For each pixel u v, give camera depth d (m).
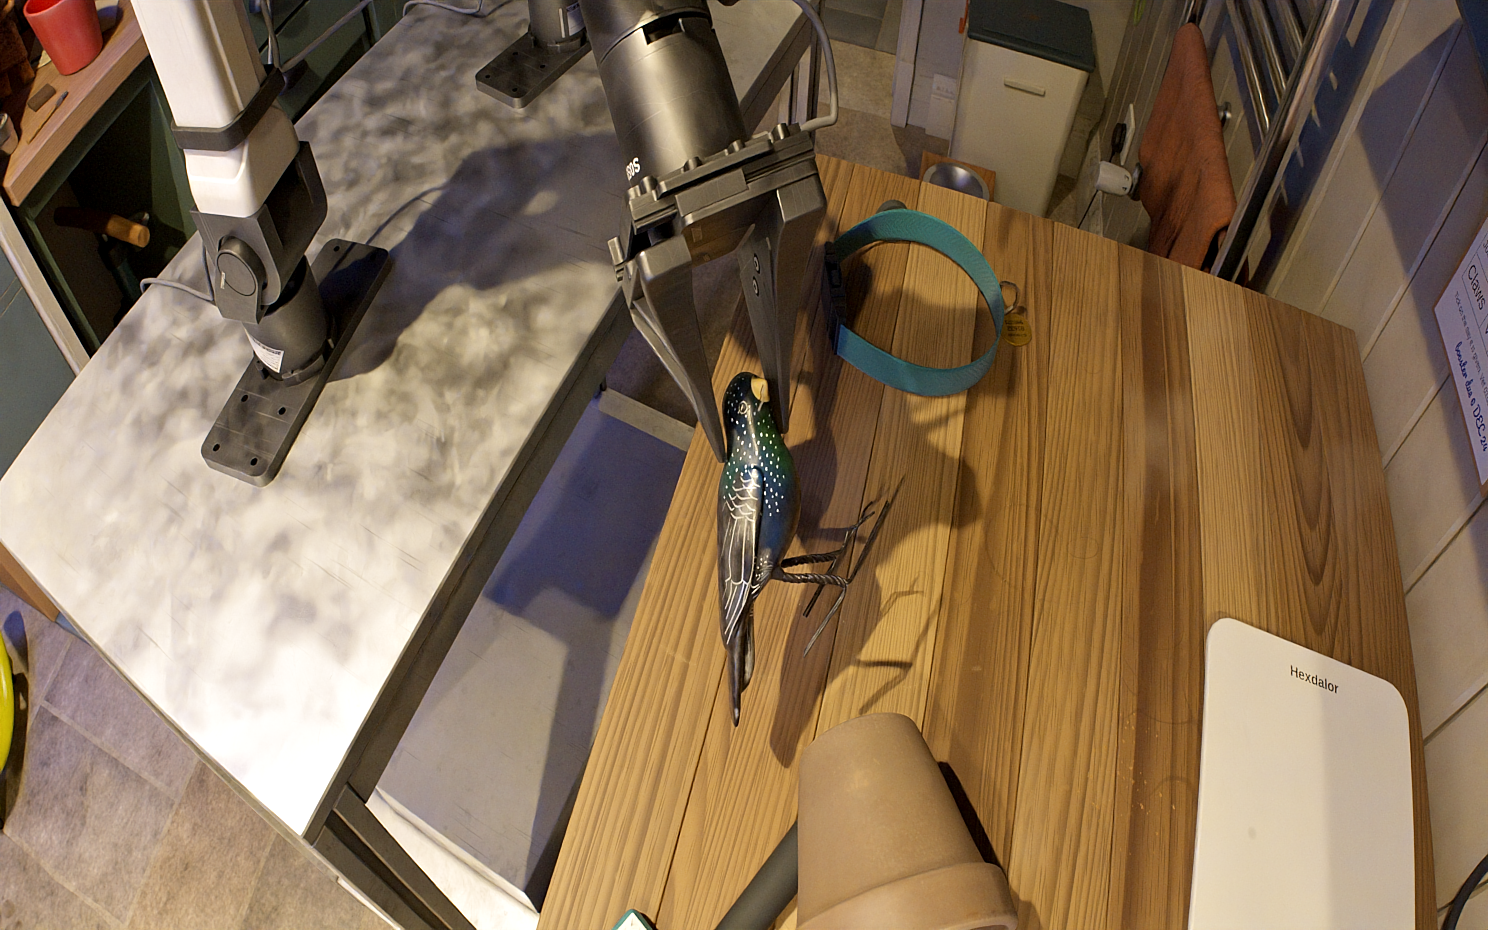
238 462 0.559
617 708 0.503
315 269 0.655
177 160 1.159
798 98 0.996
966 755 0.493
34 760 1.333
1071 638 0.532
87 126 0.959
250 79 0.449
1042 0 1.891
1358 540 0.573
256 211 0.480
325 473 0.568
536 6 0.780
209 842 1.298
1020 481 0.591
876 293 0.678
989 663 0.523
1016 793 0.482
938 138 2.282
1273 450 0.613
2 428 0.906
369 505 0.556
